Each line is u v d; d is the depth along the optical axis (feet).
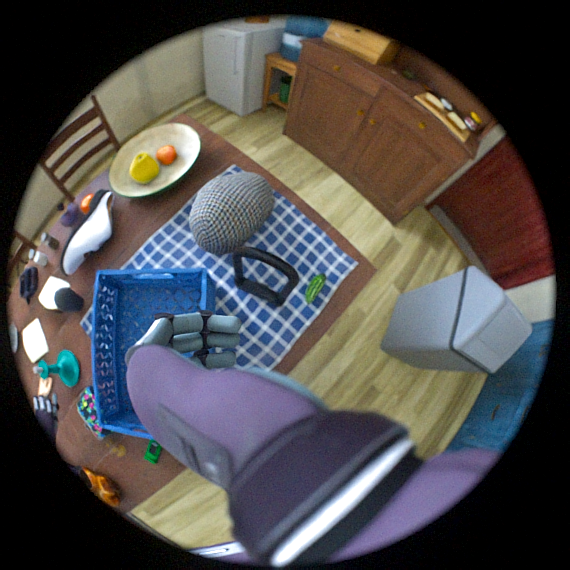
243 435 0.207
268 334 1.840
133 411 1.567
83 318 1.644
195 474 3.527
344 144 4.256
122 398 1.546
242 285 1.705
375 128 3.418
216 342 0.627
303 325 1.884
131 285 1.699
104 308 1.456
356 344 4.429
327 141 4.513
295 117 4.485
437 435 4.221
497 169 3.171
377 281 4.739
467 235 5.239
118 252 1.809
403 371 4.435
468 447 3.527
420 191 3.769
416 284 4.860
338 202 4.998
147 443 1.522
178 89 4.509
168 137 2.008
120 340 1.646
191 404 0.242
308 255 2.005
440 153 2.836
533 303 3.763
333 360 4.318
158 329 0.455
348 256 2.048
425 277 4.932
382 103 2.875
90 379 1.552
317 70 3.042
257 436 0.203
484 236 4.722
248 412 0.216
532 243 3.362
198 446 0.223
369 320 4.554
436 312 3.145
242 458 0.202
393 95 2.594
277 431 0.202
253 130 5.184
